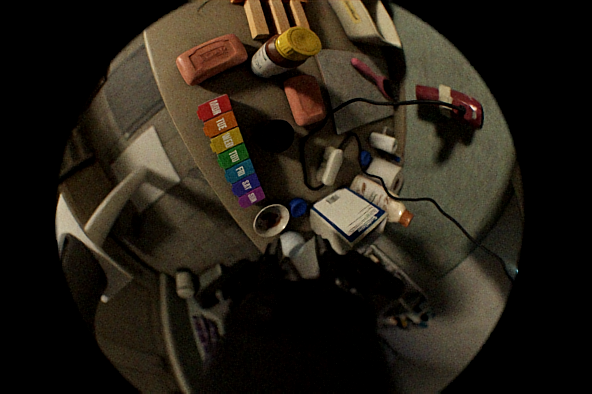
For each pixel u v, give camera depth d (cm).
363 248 33.3
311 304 6.8
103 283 12.0
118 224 63.9
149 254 94.2
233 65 11.8
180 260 118.0
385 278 7.4
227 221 127.1
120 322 27.9
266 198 29.3
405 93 25.5
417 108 25.9
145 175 63.4
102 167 37.6
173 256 111.4
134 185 48.3
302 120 21.4
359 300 6.5
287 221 32.9
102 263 13.2
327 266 9.2
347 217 31.2
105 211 23.0
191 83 10.6
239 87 15.6
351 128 29.2
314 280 8.9
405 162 43.9
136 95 32.6
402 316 63.1
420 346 69.8
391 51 16.1
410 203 51.4
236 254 153.2
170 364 39.3
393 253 78.7
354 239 27.0
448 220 34.3
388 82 23.2
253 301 7.4
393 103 13.9
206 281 132.8
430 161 33.0
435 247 44.7
